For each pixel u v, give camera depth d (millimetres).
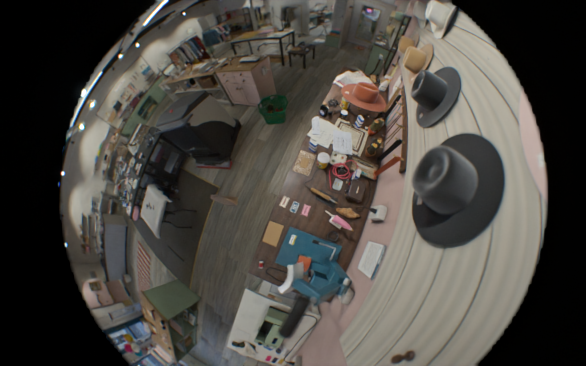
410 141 570
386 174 828
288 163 1953
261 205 1844
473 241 140
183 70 1500
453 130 261
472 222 156
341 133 1020
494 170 102
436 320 125
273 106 2054
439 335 86
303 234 857
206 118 1206
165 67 1850
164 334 541
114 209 1800
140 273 1497
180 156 2025
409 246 377
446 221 248
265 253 860
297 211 912
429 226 313
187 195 1876
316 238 852
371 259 609
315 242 720
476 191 160
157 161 1951
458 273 147
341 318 550
